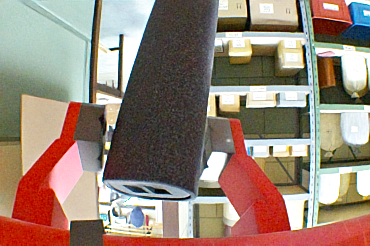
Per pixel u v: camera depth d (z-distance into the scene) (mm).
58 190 74
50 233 50
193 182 76
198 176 80
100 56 3726
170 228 1662
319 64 1914
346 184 1846
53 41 436
